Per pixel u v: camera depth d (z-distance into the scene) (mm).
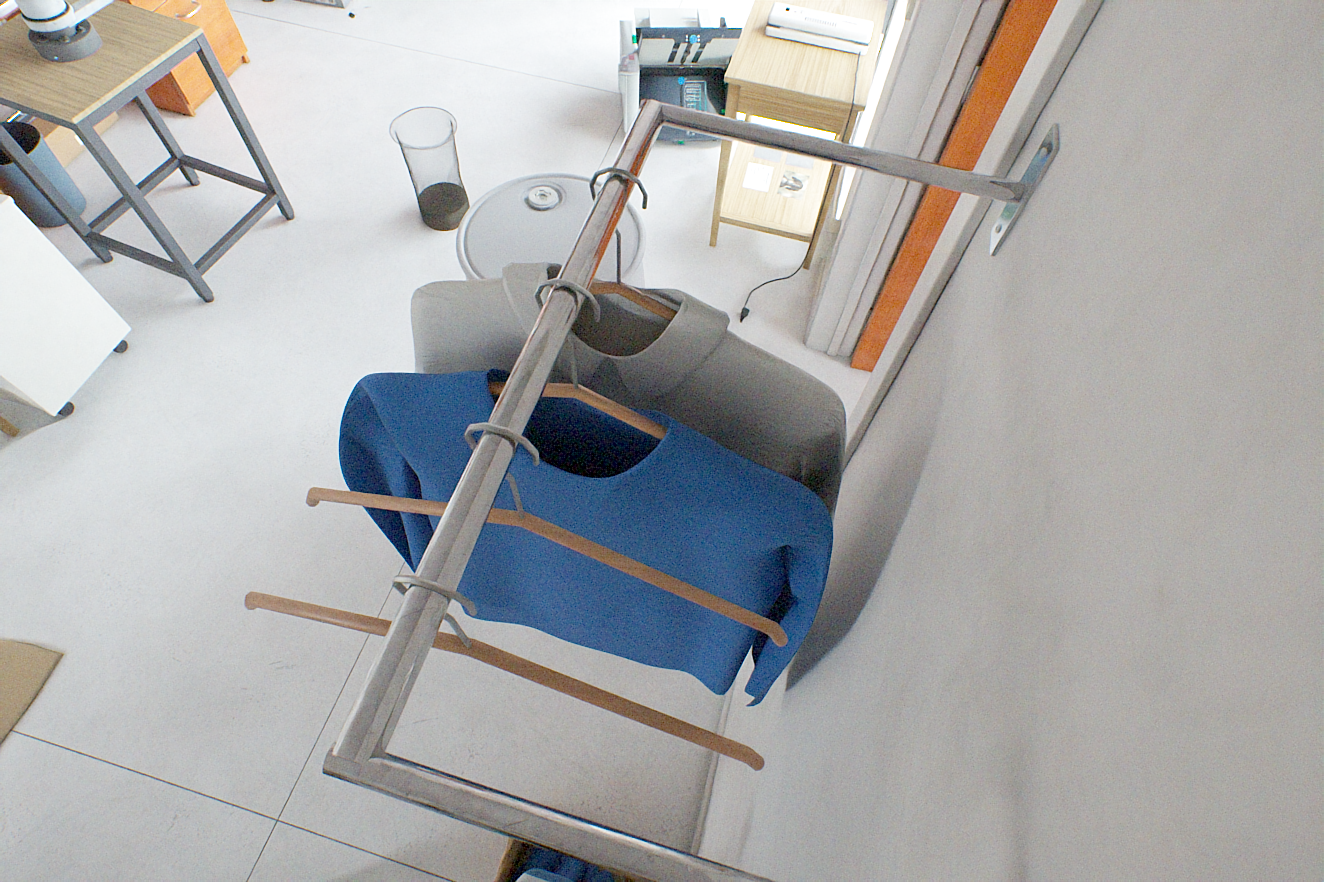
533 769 1806
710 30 2594
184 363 2403
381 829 1723
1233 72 298
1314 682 187
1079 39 489
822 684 792
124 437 2247
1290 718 191
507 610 1054
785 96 2191
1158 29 378
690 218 2868
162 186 2838
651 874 290
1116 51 426
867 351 2411
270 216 2777
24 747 1785
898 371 820
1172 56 354
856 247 2125
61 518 2100
